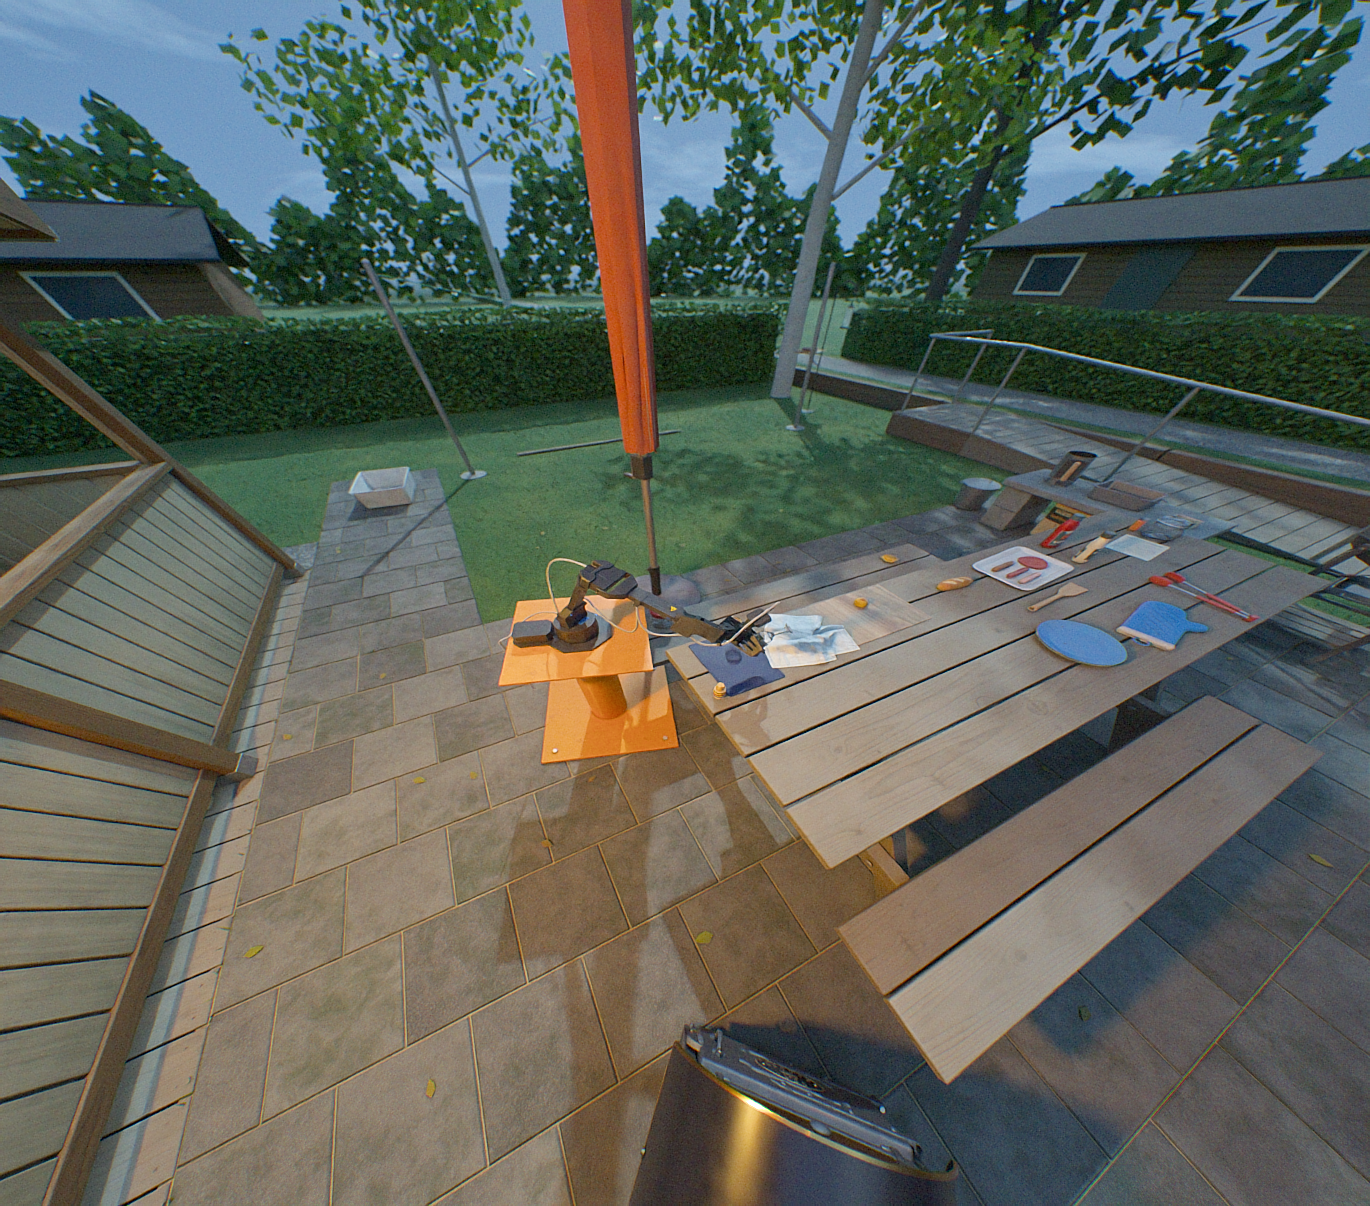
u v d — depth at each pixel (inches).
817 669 46.15
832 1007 42.85
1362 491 118.69
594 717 70.46
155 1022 42.15
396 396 212.17
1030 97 176.93
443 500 139.46
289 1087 38.74
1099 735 67.90
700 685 44.41
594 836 55.96
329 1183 34.70
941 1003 32.27
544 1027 41.77
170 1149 36.02
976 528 122.98
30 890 36.91
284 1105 37.90
